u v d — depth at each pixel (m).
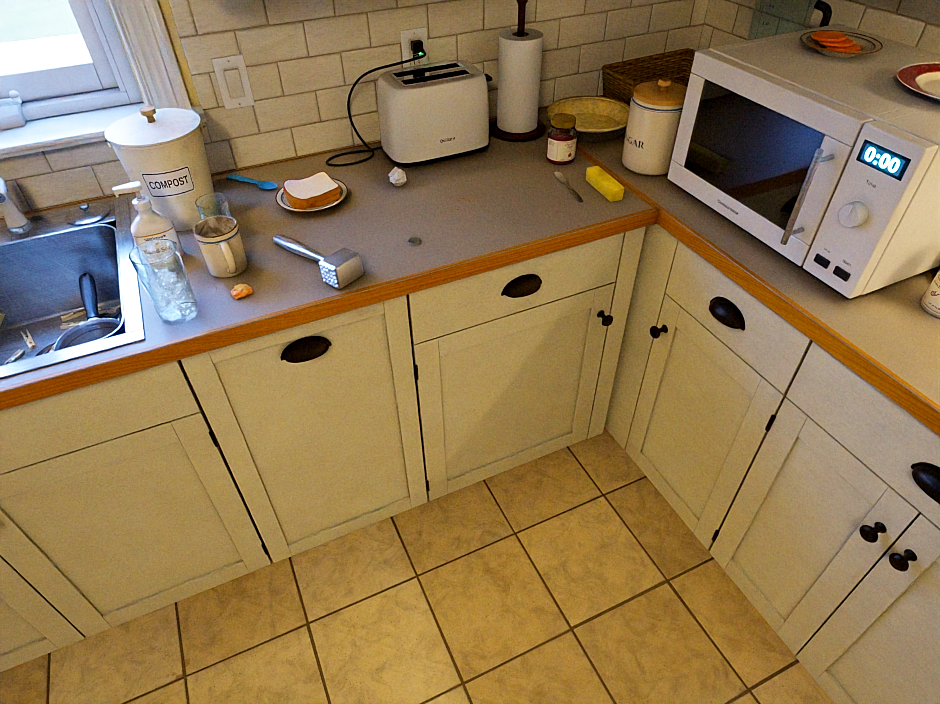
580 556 1.762
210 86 1.413
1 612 1.345
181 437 1.247
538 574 1.725
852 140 1.021
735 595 1.672
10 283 1.357
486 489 1.932
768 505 1.392
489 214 1.378
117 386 1.112
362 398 1.411
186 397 1.192
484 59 1.653
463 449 1.706
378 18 1.476
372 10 1.461
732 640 1.584
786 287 1.168
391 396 1.449
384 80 1.470
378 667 1.549
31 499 1.195
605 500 1.896
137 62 1.322
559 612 1.643
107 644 1.599
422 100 1.445
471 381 1.539
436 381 1.471
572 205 1.402
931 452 0.988
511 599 1.672
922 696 1.160
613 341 1.678
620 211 1.380
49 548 1.291
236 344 1.165
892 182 0.982
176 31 1.325
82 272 1.408
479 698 1.493
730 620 1.622
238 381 1.231
